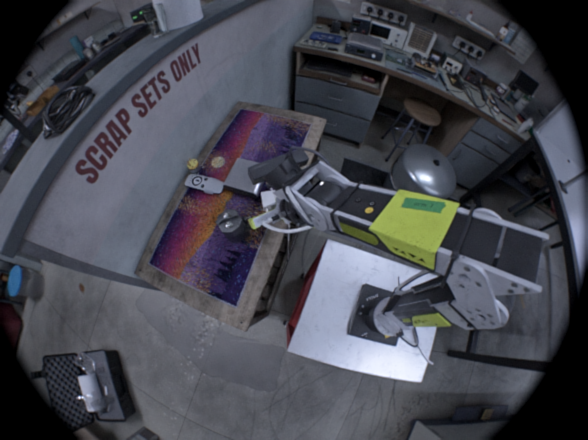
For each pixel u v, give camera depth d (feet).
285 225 1.948
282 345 3.617
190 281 1.729
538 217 4.651
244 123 2.480
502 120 2.864
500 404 2.501
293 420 2.963
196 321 3.765
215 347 3.569
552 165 1.865
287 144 2.330
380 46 3.135
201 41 1.542
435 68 3.098
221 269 1.779
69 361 2.490
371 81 3.786
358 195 0.865
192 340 3.602
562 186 1.644
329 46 3.473
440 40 3.311
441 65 3.572
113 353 3.151
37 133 3.785
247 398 3.157
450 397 2.873
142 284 1.919
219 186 2.039
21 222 0.606
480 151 3.653
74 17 3.073
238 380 3.310
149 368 3.273
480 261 0.415
